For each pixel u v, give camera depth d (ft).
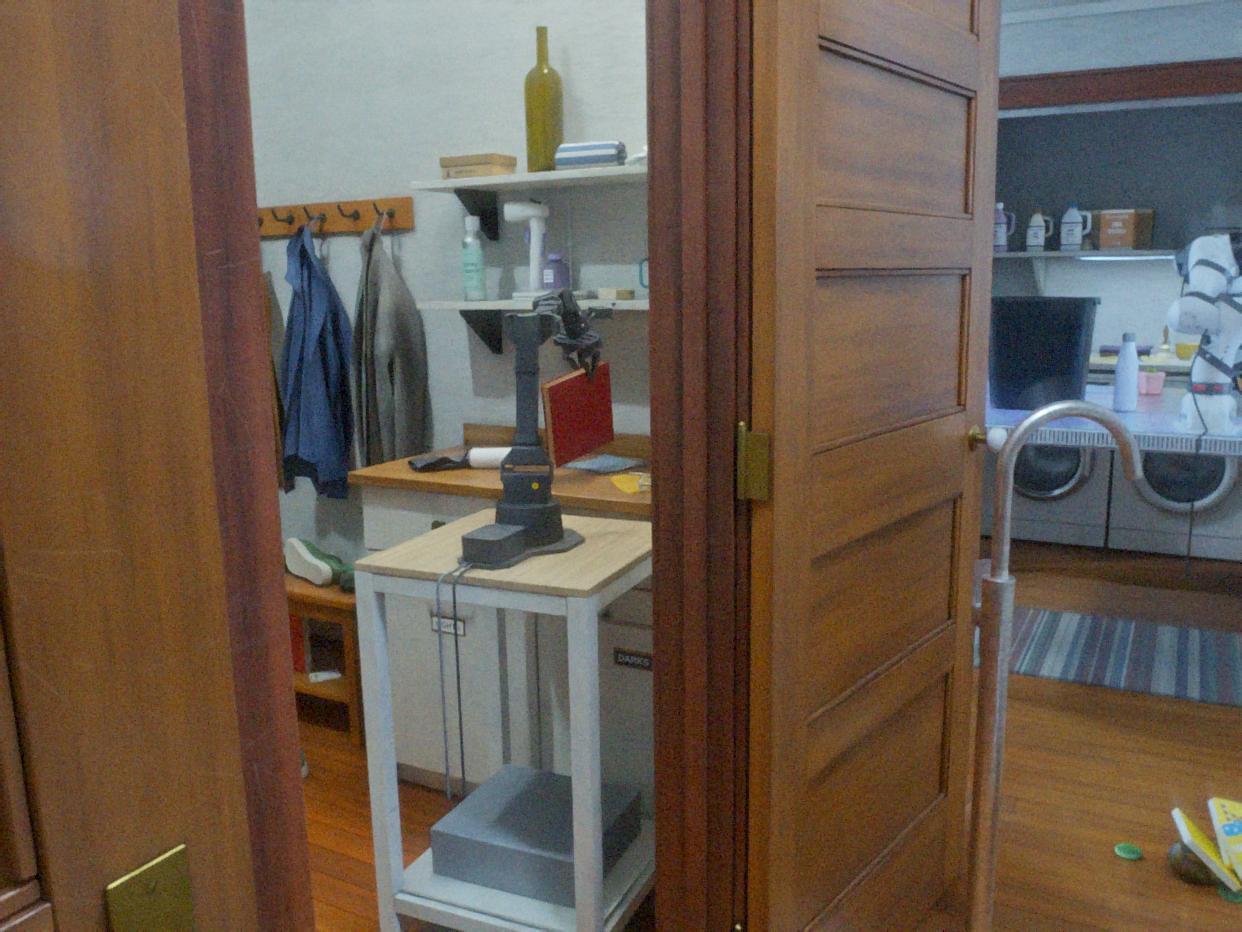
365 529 8.645
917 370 6.071
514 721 8.211
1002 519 5.612
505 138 9.113
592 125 8.680
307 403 10.002
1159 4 14.009
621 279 8.791
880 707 6.049
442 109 9.384
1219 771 8.986
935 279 6.147
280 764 2.437
